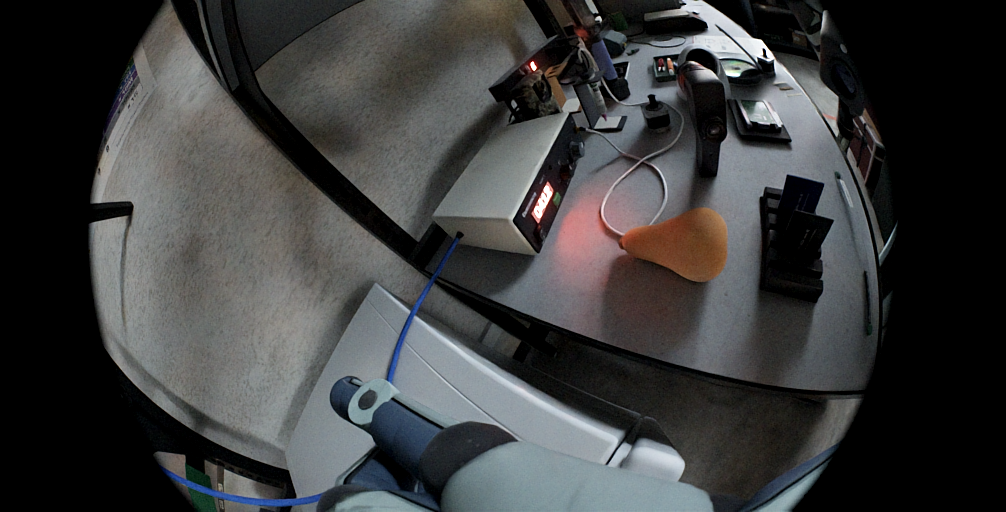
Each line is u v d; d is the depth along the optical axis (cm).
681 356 16.3
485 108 71.6
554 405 18.3
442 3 53.3
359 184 49.8
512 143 39.3
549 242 33.5
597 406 34.7
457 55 61.3
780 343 9.9
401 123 54.3
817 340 6.4
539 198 30.8
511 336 94.4
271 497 23.1
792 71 68.2
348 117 45.1
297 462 24.9
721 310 16.0
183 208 20.9
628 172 32.3
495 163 38.0
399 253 44.7
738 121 23.3
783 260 11.8
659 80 41.1
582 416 17.9
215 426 19.7
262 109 22.6
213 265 27.4
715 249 14.9
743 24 107.5
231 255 30.6
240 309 32.0
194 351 21.2
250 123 29.8
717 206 21.4
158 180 14.3
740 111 23.3
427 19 51.9
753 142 20.9
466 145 68.8
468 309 76.9
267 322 36.6
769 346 10.7
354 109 45.6
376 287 44.4
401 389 26.1
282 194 37.9
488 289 34.4
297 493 19.0
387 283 57.4
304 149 30.3
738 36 33.9
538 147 34.1
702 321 16.8
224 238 29.3
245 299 33.0
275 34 17.3
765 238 15.2
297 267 41.7
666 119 31.0
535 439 15.7
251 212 33.4
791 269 11.0
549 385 38.6
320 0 18.7
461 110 65.7
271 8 11.7
